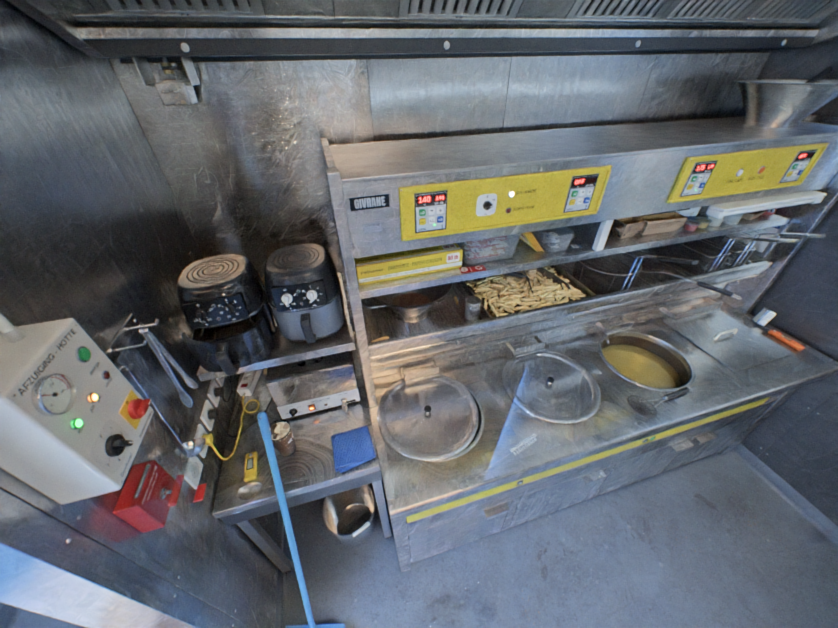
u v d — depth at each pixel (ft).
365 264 3.877
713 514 6.171
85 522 2.127
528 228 3.852
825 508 5.840
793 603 5.148
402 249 3.541
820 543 5.775
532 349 5.428
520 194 3.539
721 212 4.421
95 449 1.915
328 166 2.949
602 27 4.260
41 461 1.746
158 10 2.946
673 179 4.038
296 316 3.673
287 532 3.919
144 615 2.572
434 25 3.747
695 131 4.520
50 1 2.598
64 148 2.555
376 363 4.981
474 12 3.590
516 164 3.300
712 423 5.601
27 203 2.150
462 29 3.628
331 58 3.859
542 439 4.288
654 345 5.855
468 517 4.913
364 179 2.969
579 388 4.944
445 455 4.104
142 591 2.485
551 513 6.232
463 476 3.921
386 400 4.759
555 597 5.254
